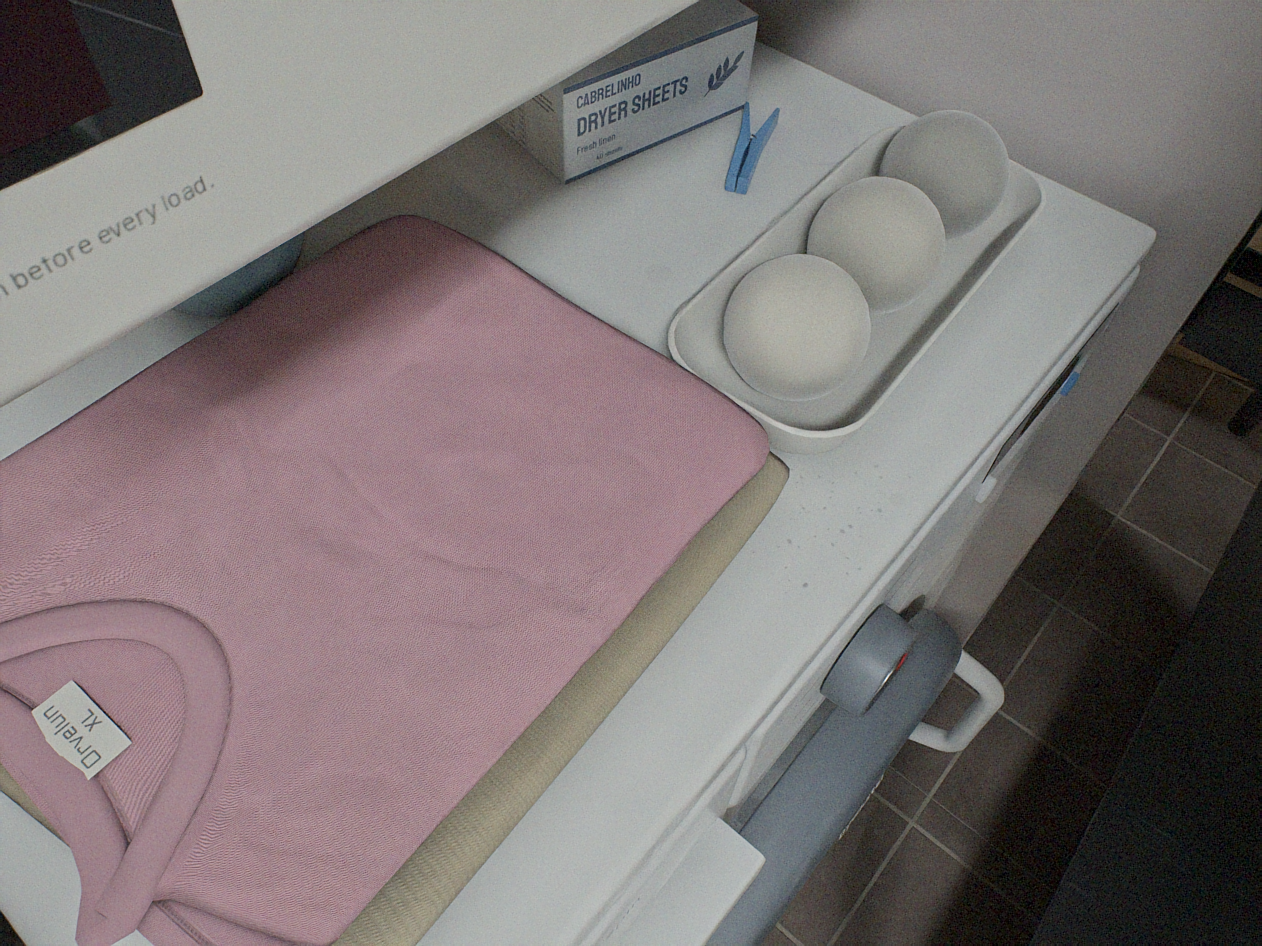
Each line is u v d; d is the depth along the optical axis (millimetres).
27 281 143
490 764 311
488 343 424
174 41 140
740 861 413
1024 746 1247
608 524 363
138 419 388
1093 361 651
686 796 344
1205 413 1607
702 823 390
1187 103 517
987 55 574
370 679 327
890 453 439
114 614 341
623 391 404
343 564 356
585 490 374
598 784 343
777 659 375
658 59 525
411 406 402
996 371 473
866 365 466
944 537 528
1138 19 509
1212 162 527
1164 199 555
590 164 546
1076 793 1213
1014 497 774
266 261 430
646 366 413
